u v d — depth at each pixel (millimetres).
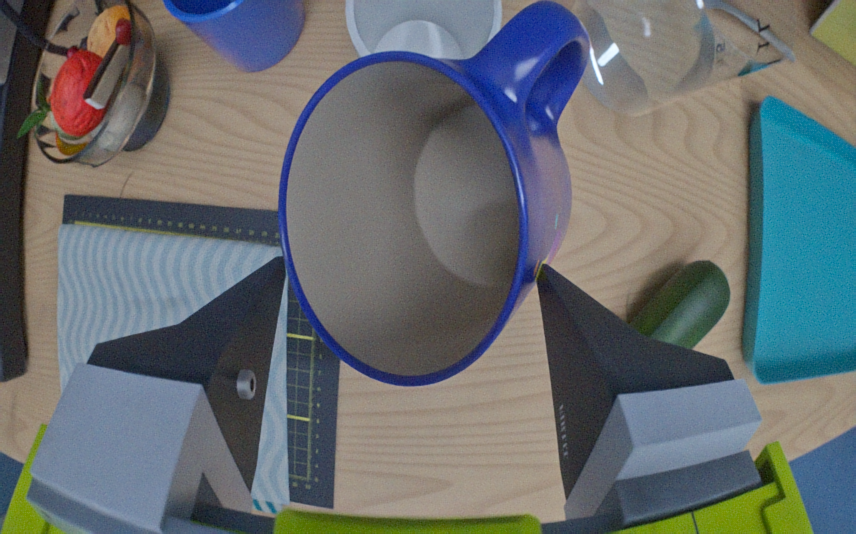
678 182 303
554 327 119
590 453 89
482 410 300
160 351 83
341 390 295
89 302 274
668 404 76
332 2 285
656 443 69
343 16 286
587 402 93
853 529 528
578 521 75
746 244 309
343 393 295
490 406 301
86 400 67
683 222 305
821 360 316
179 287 278
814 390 323
